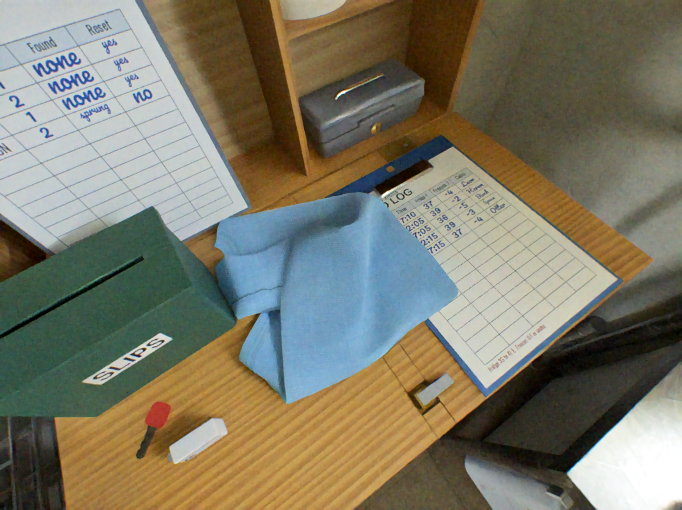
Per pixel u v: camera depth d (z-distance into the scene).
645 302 0.768
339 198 0.425
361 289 0.338
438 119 0.526
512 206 0.417
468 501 1.001
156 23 0.323
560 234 0.392
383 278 0.366
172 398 0.323
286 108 0.385
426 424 0.300
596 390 0.734
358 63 0.497
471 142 0.487
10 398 0.219
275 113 0.441
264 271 0.367
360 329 0.336
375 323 0.345
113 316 0.240
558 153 0.767
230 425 0.308
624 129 0.626
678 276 0.676
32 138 0.282
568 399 0.806
